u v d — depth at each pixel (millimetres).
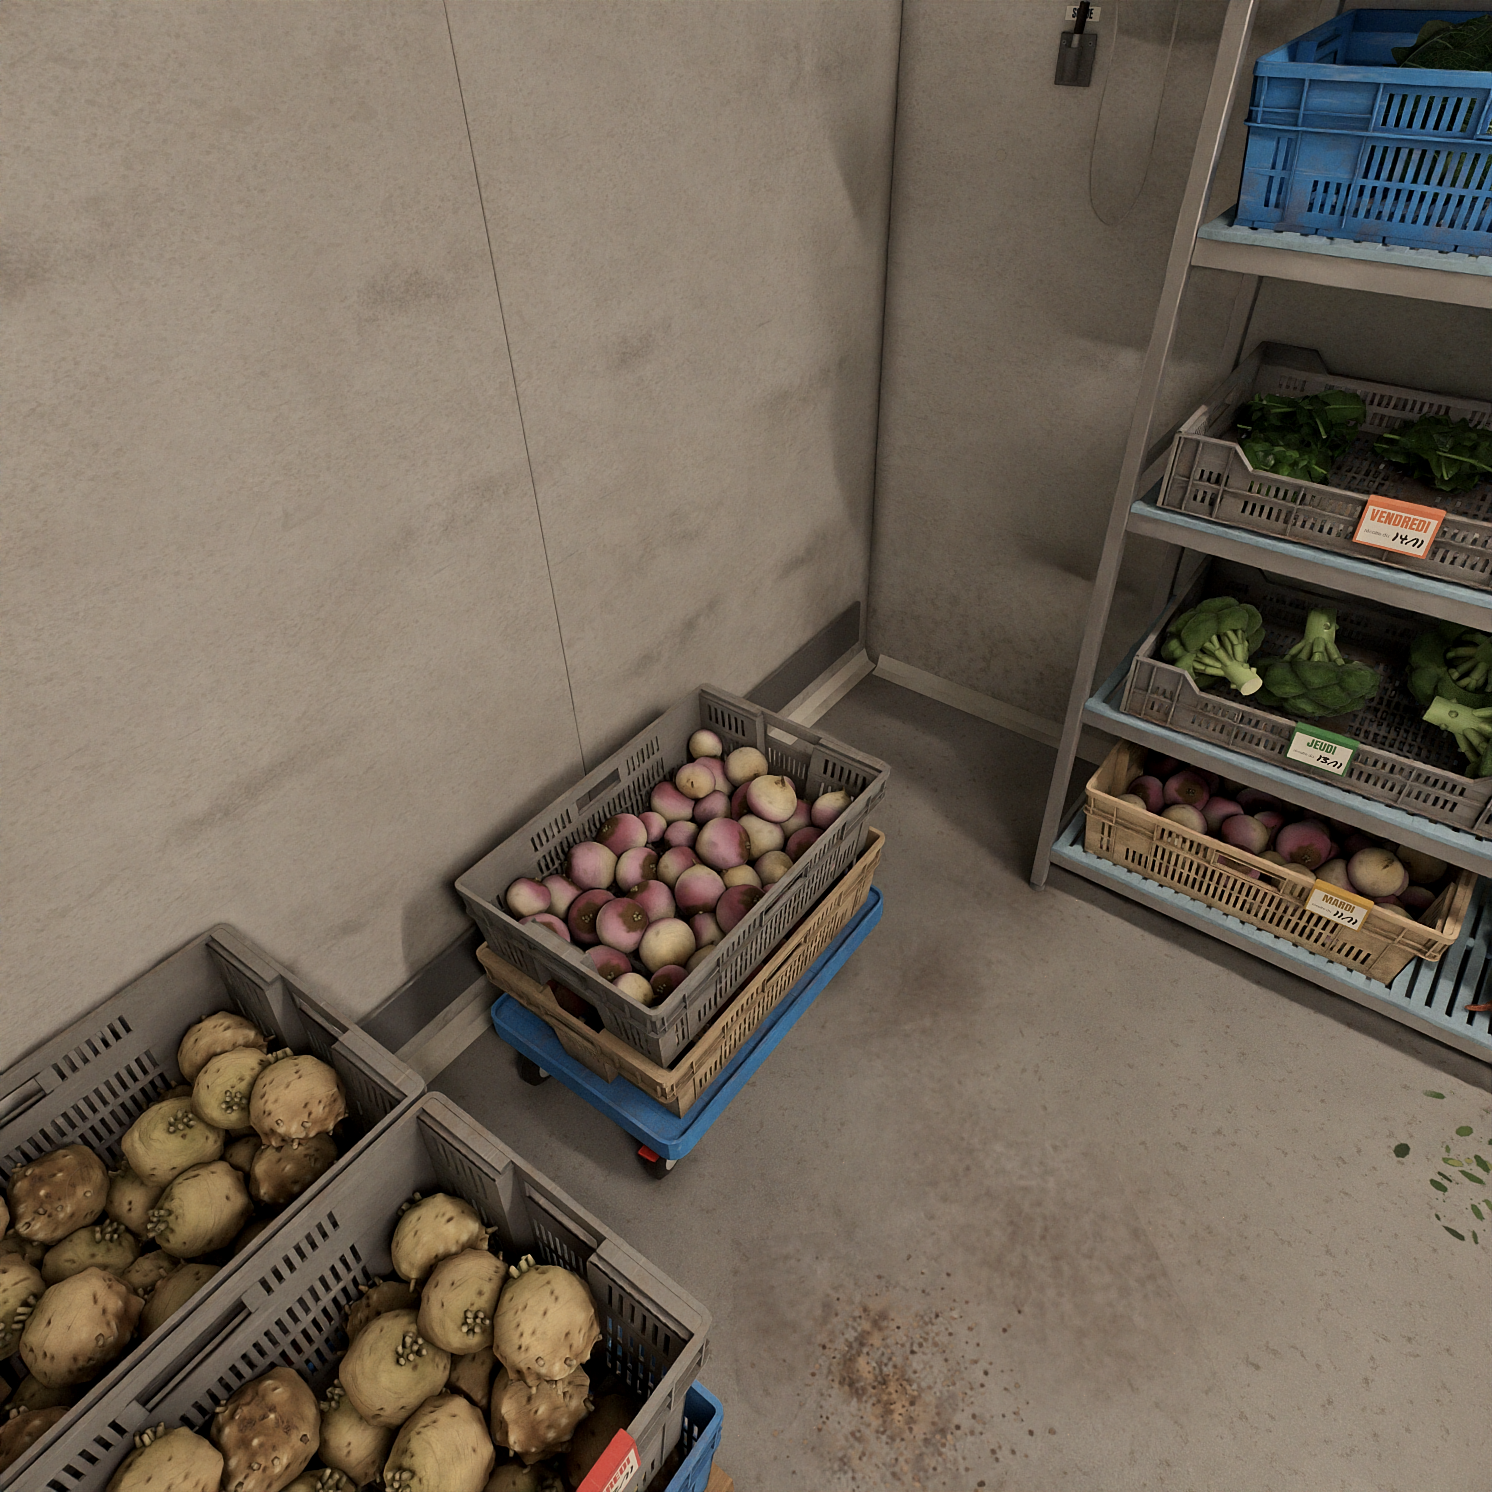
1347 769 1629
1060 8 1712
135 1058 1317
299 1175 1210
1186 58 1647
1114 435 2030
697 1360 997
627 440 1701
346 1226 1120
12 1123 1222
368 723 1489
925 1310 1562
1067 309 1956
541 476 1577
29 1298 1113
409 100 1200
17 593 1067
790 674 2437
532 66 1310
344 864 1555
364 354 1270
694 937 1610
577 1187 1715
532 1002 1654
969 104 1870
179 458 1142
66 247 992
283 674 1347
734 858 1679
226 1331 1041
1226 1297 1568
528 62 1304
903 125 1959
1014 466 2194
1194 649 1740
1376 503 1383
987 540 2333
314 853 1501
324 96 1125
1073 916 2106
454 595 1528
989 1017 1934
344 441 1292
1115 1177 1705
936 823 2311
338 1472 1050
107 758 1205
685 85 1521
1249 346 1806
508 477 1526
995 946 2055
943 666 2612
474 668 1616
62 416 1040
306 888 1515
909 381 2236
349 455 1304
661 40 1456
